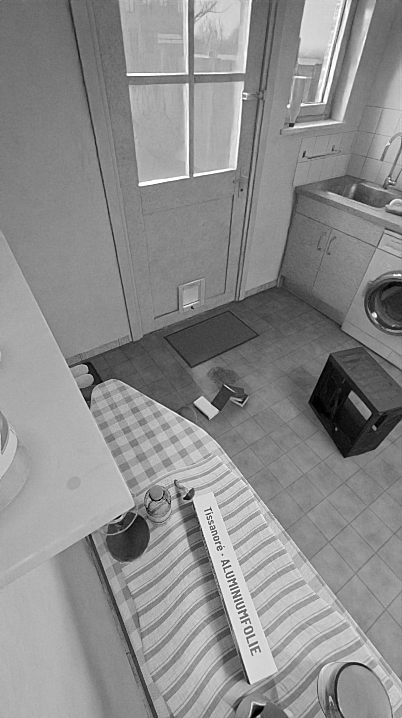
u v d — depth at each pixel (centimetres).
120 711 75.9
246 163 207.2
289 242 270.1
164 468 80.8
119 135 157.4
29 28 119.6
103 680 73.4
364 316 235.3
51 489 25.1
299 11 168.4
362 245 216.6
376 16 194.6
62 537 22.7
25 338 37.9
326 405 189.0
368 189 242.3
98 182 164.7
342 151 247.4
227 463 82.0
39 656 47.2
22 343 37.2
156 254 213.0
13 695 36.6
